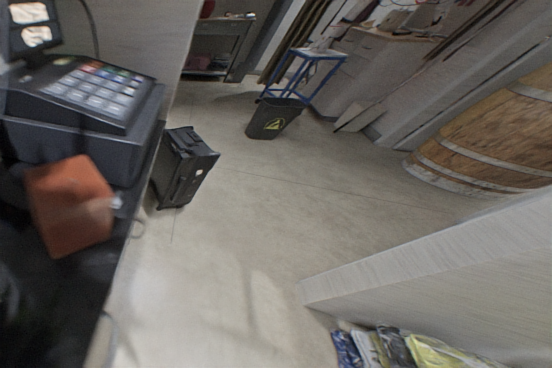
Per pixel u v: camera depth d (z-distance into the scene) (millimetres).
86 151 357
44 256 294
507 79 1395
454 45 1612
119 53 516
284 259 1178
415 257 661
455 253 583
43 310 243
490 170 1334
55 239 250
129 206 357
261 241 1266
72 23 508
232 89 3172
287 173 1715
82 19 494
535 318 589
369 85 1989
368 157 1834
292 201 1491
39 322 234
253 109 2630
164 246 1264
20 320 237
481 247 543
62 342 220
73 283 265
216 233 1318
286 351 882
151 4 425
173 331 947
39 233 323
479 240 550
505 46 1340
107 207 242
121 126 309
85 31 510
